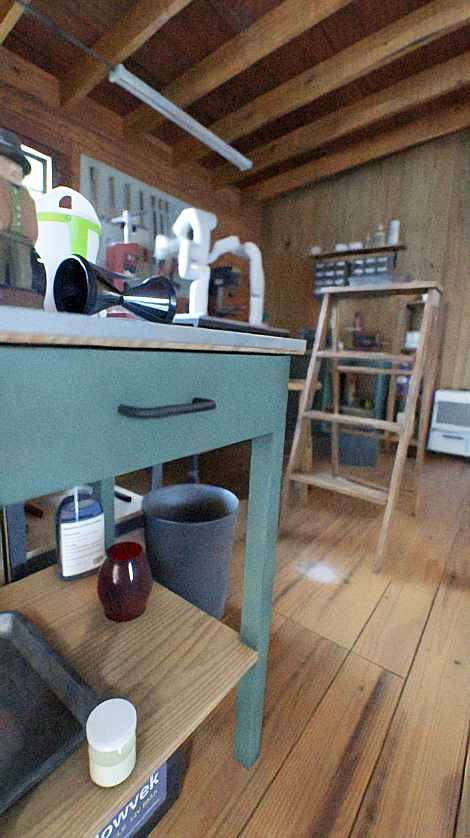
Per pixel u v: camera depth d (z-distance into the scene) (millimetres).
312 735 725
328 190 3498
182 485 1144
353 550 1449
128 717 419
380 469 2525
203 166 3204
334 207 3483
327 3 1630
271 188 3444
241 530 1569
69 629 634
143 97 2093
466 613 1105
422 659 926
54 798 388
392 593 1190
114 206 2534
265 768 660
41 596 713
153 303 509
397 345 2960
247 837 558
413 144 2703
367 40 1964
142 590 750
